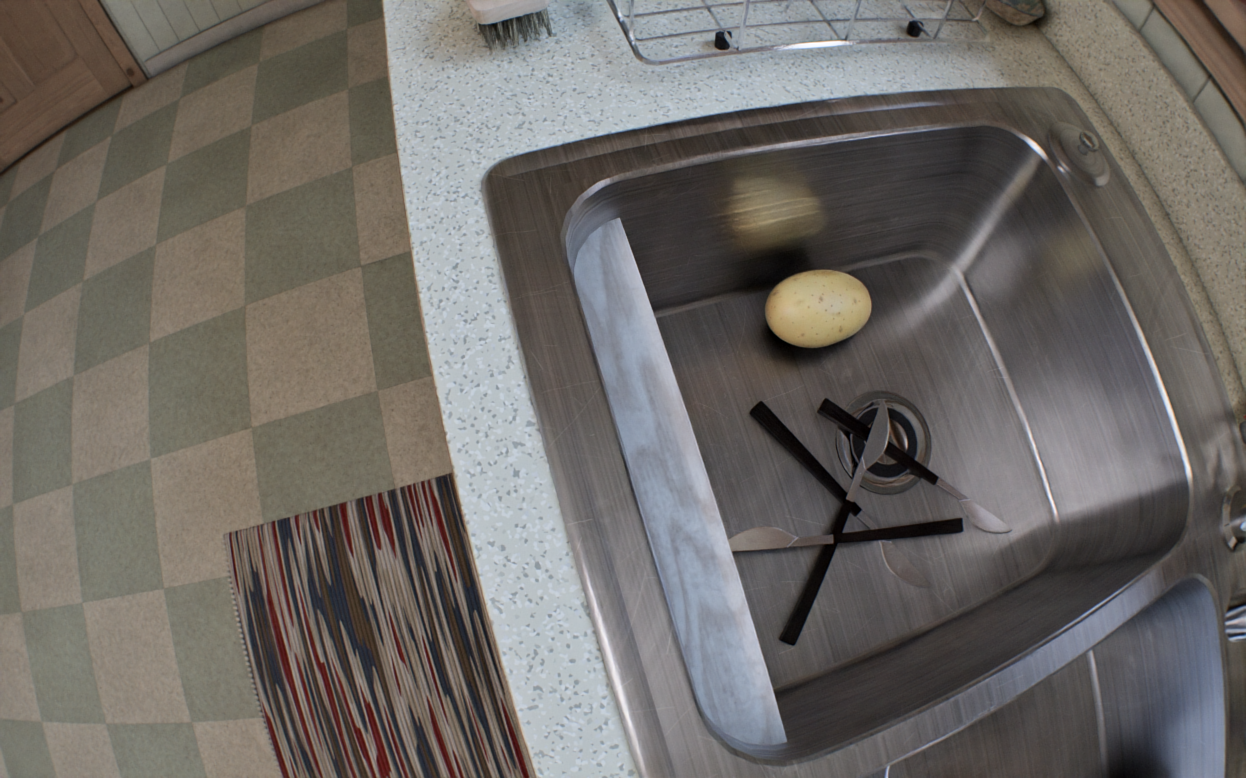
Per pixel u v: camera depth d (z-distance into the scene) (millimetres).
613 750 309
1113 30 394
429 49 471
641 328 427
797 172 457
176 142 1641
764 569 513
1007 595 478
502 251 400
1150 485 387
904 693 348
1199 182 363
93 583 1204
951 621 484
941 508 524
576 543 343
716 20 454
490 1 421
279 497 1280
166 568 1224
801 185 472
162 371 1383
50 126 1689
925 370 566
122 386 1373
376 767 1091
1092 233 408
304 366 1376
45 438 1329
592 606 332
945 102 446
